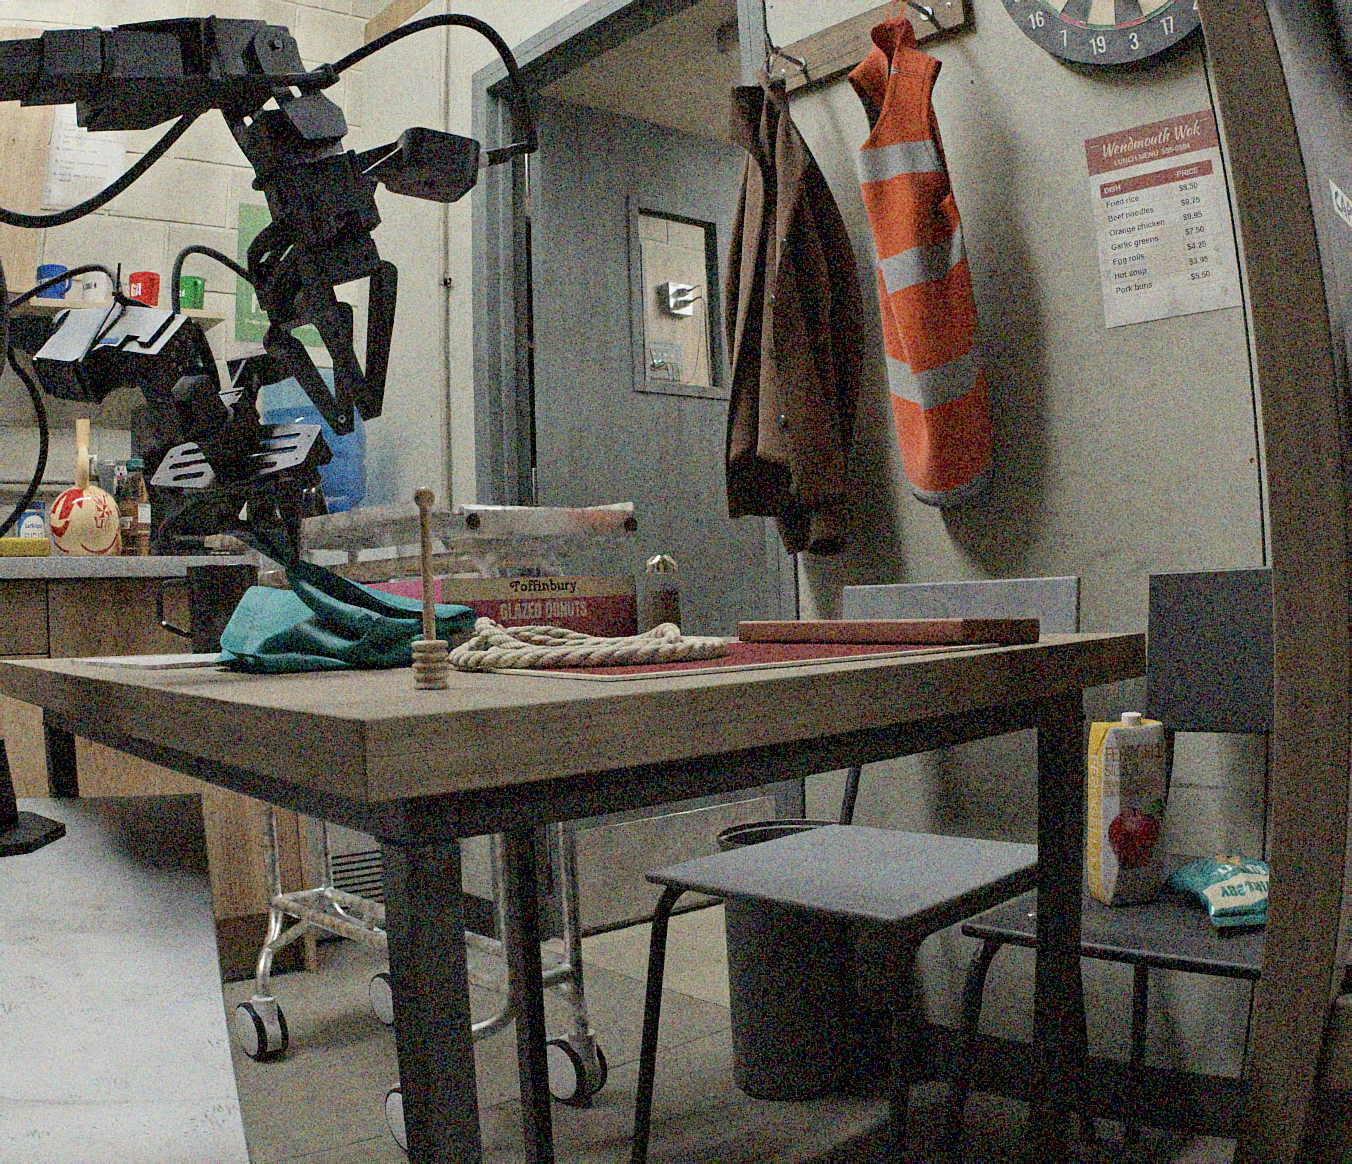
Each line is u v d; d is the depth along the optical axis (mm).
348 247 598
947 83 1796
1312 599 707
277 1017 1980
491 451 2767
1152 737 1188
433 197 696
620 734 584
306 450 856
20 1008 476
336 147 644
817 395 1855
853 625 944
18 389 2657
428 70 3022
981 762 1775
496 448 2777
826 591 2012
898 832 1678
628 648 779
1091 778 1223
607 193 2957
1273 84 704
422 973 548
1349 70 916
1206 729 1376
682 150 3122
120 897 712
